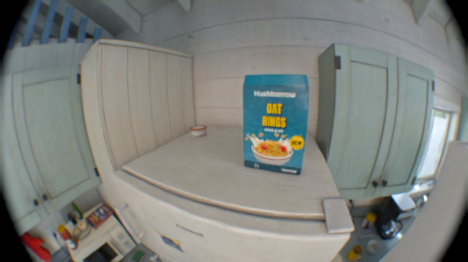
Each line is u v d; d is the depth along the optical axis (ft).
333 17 2.069
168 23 3.230
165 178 1.352
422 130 1.132
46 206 0.665
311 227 0.749
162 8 3.180
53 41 1.301
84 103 1.582
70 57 1.595
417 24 1.018
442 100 1.110
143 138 2.144
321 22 2.202
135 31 3.464
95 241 1.302
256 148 1.494
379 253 1.361
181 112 3.107
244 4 2.570
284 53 2.646
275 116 1.335
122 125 1.738
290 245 0.723
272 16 2.488
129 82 1.781
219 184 1.298
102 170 1.826
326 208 0.831
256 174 1.448
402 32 1.409
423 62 1.305
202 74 3.301
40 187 0.657
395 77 1.218
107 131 1.493
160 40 3.436
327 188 1.096
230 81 3.142
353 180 1.818
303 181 1.258
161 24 3.303
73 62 1.716
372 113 1.521
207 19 2.908
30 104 0.582
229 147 2.166
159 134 2.508
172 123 2.848
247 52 2.868
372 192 1.696
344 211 0.752
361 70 1.448
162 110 2.550
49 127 0.997
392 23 1.475
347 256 1.719
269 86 1.295
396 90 1.258
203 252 1.069
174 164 1.652
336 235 0.629
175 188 1.211
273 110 1.330
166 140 2.696
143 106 2.109
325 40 2.294
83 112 1.678
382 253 1.308
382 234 1.721
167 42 3.384
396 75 1.202
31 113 0.618
